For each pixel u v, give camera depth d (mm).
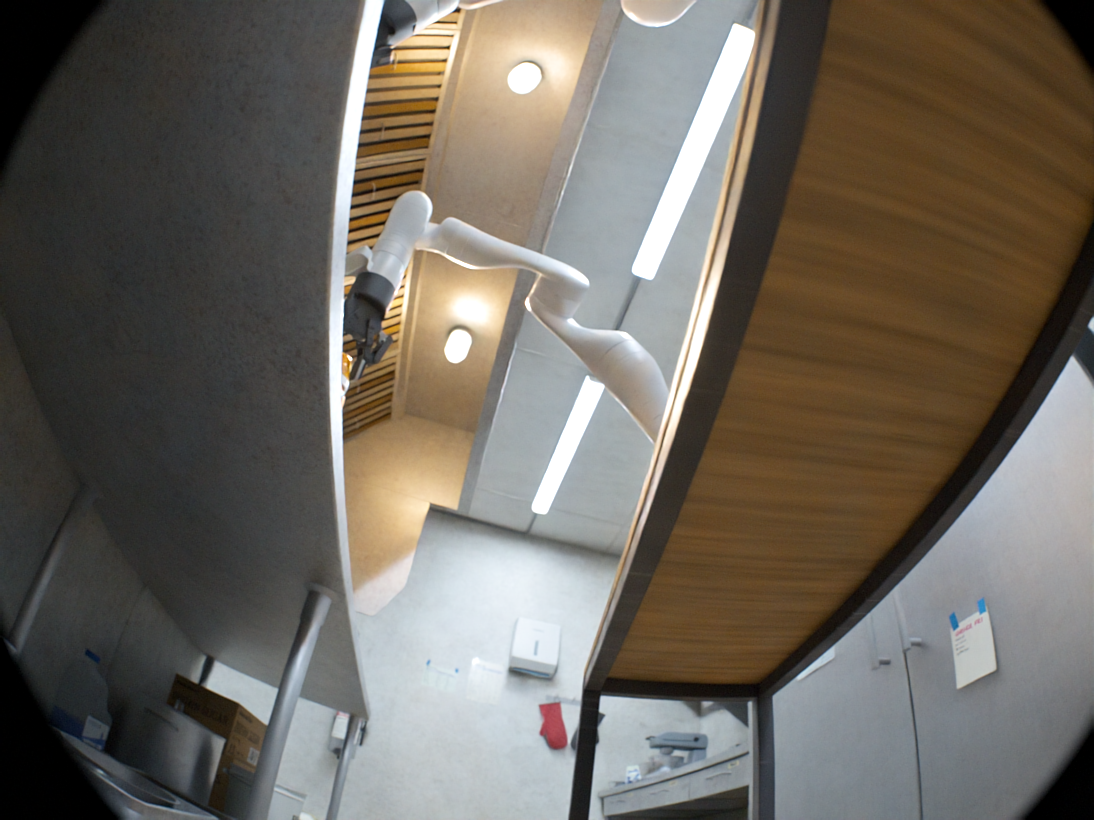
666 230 2266
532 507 3762
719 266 280
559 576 3814
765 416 371
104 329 554
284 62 340
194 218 441
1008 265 263
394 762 2560
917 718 854
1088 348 925
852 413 361
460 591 3510
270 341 542
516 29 1628
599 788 2771
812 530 456
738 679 719
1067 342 263
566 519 3817
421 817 2360
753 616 573
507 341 1932
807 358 335
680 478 384
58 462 800
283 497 746
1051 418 763
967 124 214
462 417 2937
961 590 890
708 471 414
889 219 263
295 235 453
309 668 1396
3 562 591
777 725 1333
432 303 2464
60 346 588
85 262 479
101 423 704
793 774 1157
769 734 664
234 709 1323
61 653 777
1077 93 173
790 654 650
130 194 419
